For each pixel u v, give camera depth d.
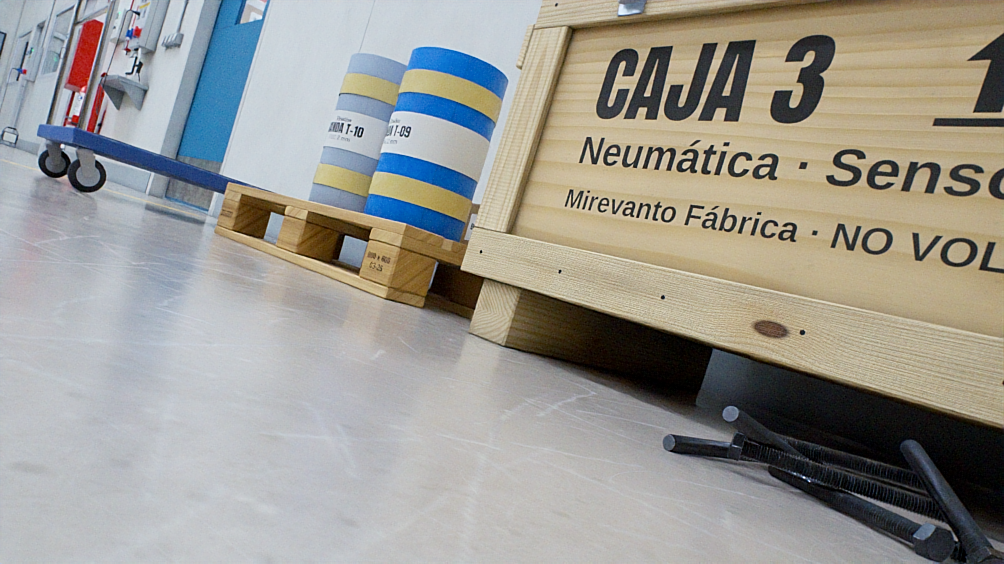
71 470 0.177
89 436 0.203
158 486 0.184
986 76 0.605
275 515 0.188
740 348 0.706
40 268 0.466
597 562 0.227
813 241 0.688
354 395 0.370
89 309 0.382
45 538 0.142
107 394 0.246
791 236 0.705
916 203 0.626
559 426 0.466
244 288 0.726
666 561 0.249
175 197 4.652
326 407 0.326
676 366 1.288
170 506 0.174
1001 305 0.565
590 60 0.964
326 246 1.550
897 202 0.638
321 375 0.397
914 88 0.646
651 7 0.881
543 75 1.007
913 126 0.641
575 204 0.932
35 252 0.531
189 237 1.315
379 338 0.650
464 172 1.395
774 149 0.737
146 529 0.159
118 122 5.803
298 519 0.190
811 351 0.653
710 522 0.326
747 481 0.471
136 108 5.453
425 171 1.368
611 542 0.252
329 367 0.429
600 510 0.290
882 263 0.637
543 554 0.219
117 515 0.161
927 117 0.633
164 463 0.200
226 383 0.313
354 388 0.388
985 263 0.578
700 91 0.820
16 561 0.131
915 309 0.610
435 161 1.367
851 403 1.250
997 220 0.579
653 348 1.225
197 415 0.254
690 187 0.805
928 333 0.586
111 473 0.183
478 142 1.403
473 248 1.045
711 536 0.301
